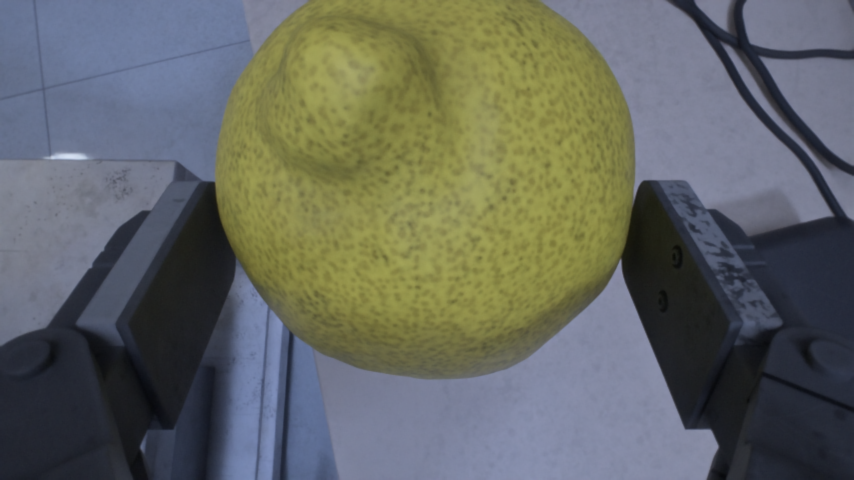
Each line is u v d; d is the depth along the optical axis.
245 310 0.752
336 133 0.063
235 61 0.994
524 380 0.368
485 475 0.357
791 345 0.068
